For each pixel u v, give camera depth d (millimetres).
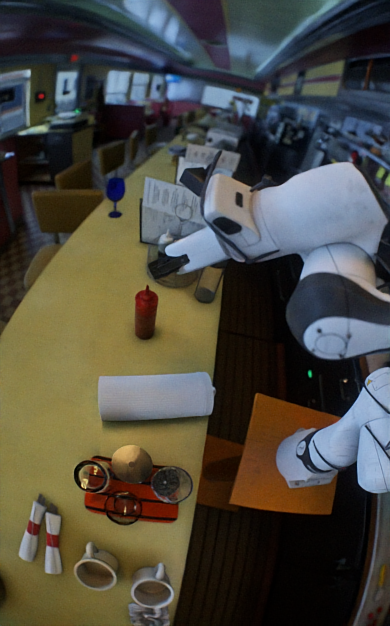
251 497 494
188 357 721
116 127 4738
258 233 262
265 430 623
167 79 7058
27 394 535
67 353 642
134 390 516
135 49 3411
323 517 746
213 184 253
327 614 265
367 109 1254
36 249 2149
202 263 331
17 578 187
